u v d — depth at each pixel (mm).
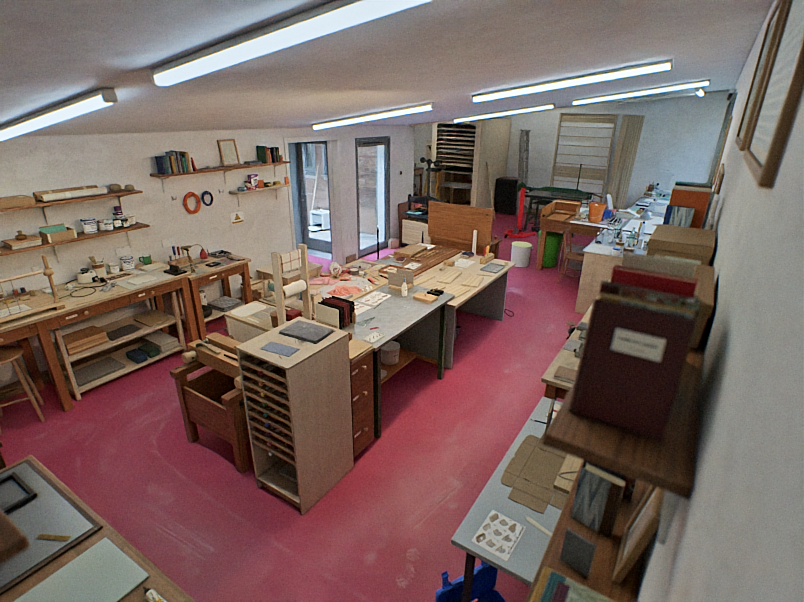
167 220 4993
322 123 5781
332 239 7671
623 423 770
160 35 1587
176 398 4140
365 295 4174
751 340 528
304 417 2759
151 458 3431
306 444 2836
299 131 6287
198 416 3413
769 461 337
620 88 5957
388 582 2564
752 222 799
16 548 630
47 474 2120
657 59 3635
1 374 4027
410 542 2805
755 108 1331
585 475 1196
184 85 2494
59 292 4063
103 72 2001
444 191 11751
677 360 718
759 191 814
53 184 4038
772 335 432
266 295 4103
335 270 4836
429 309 3906
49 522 1860
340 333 2936
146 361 4573
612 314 761
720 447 543
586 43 2638
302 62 2276
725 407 582
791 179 542
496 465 3428
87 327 4301
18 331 3508
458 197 12746
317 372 2768
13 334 3485
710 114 9365
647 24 2317
